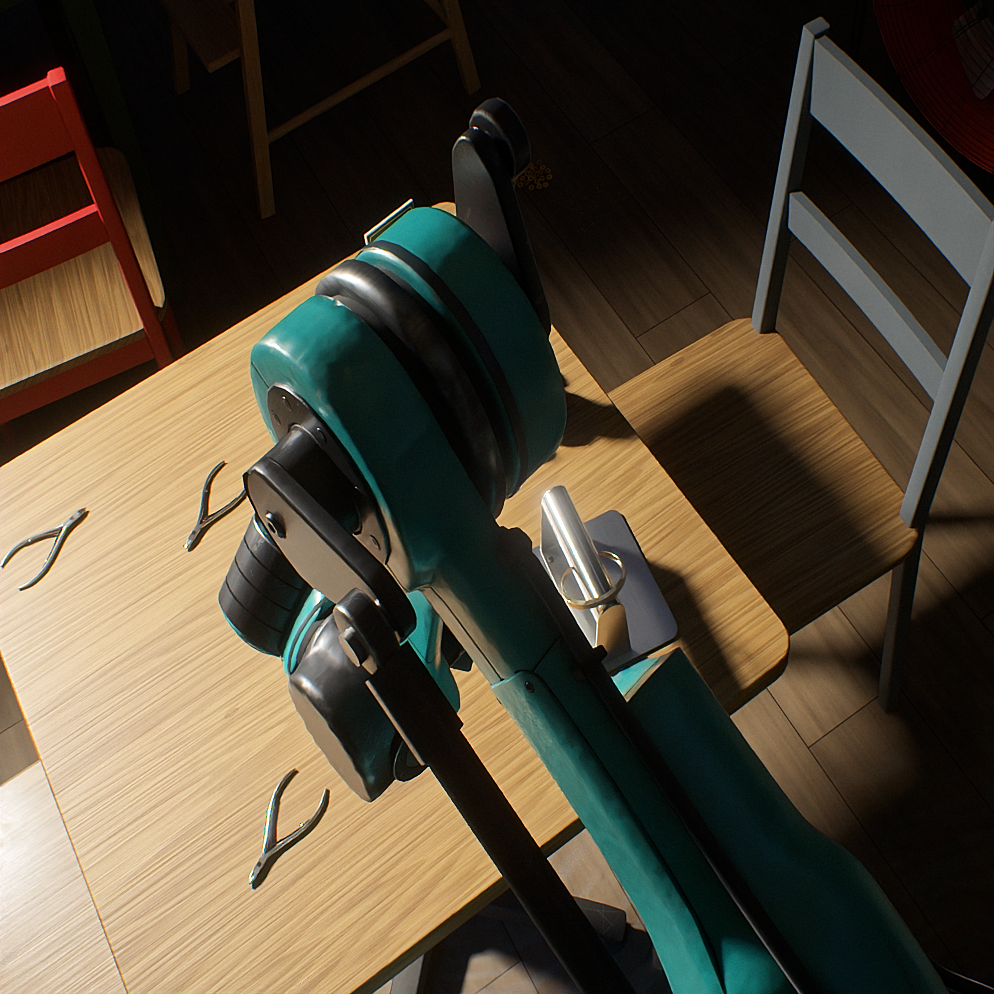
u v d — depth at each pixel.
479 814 0.423
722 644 1.305
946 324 2.469
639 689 0.472
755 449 1.793
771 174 2.717
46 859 1.586
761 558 1.704
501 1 3.098
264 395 0.498
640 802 0.471
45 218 2.172
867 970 0.465
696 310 2.547
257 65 2.598
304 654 0.791
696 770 0.472
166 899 1.225
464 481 0.462
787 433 1.801
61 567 1.432
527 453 0.486
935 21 2.593
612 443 1.445
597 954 0.425
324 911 1.204
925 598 2.177
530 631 0.468
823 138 2.756
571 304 2.587
